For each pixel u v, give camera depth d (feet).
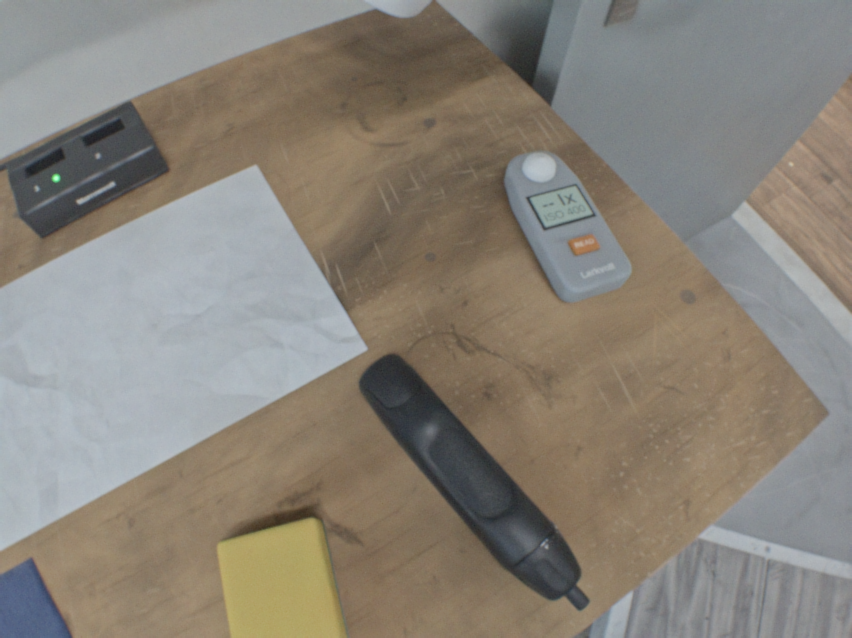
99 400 1.087
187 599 0.915
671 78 2.106
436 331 1.185
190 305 1.201
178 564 0.943
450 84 1.578
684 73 2.124
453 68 1.615
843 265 4.844
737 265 4.797
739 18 1.949
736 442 1.075
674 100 2.293
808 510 3.734
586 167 1.430
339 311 1.201
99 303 1.199
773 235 4.988
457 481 0.923
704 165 3.293
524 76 2.587
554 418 1.096
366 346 1.164
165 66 1.542
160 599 0.912
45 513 0.970
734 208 4.853
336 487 1.022
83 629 0.875
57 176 1.239
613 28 1.635
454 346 1.169
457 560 0.963
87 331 1.164
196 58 1.581
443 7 1.779
